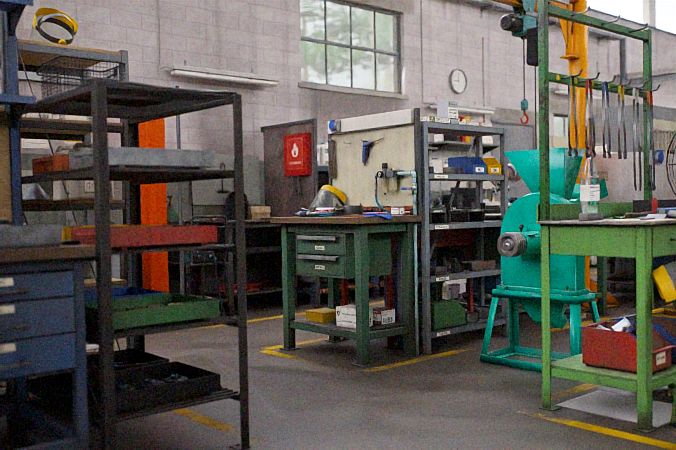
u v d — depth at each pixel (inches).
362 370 171.11
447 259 233.95
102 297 101.47
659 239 123.33
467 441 118.69
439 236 208.93
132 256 143.90
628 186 262.72
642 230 120.97
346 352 192.42
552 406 137.19
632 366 127.16
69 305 99.28
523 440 118.66
